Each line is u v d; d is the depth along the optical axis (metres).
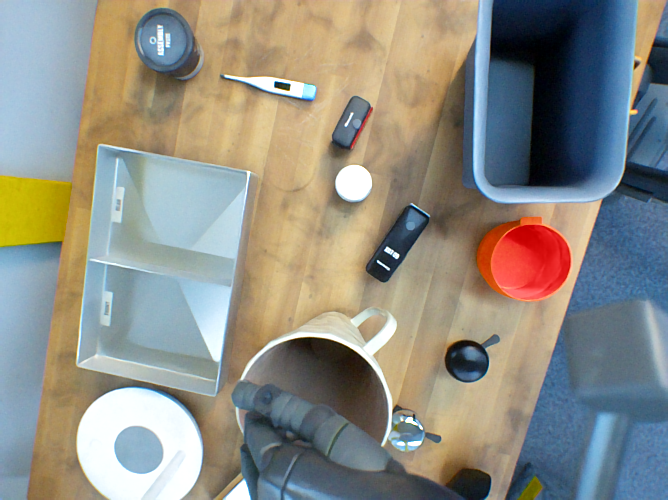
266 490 0.179
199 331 0.527
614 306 0.101
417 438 0.467
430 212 0.488
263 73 0.485
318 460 0.177
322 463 0.175
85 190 0.521
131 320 0.533
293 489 0.171
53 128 0.596
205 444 0.550
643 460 1.306
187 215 0.510
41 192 0.576
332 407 0.420
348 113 0.444
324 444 0.183
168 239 0.516
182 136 0.502
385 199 0.490
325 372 0.484
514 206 0.479
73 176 0.520
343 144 0.450
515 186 0.384
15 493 0.705
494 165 0.471
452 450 0.521
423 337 0.507
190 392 0.542
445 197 0.484
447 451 0.522
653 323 0.093
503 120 0.464
